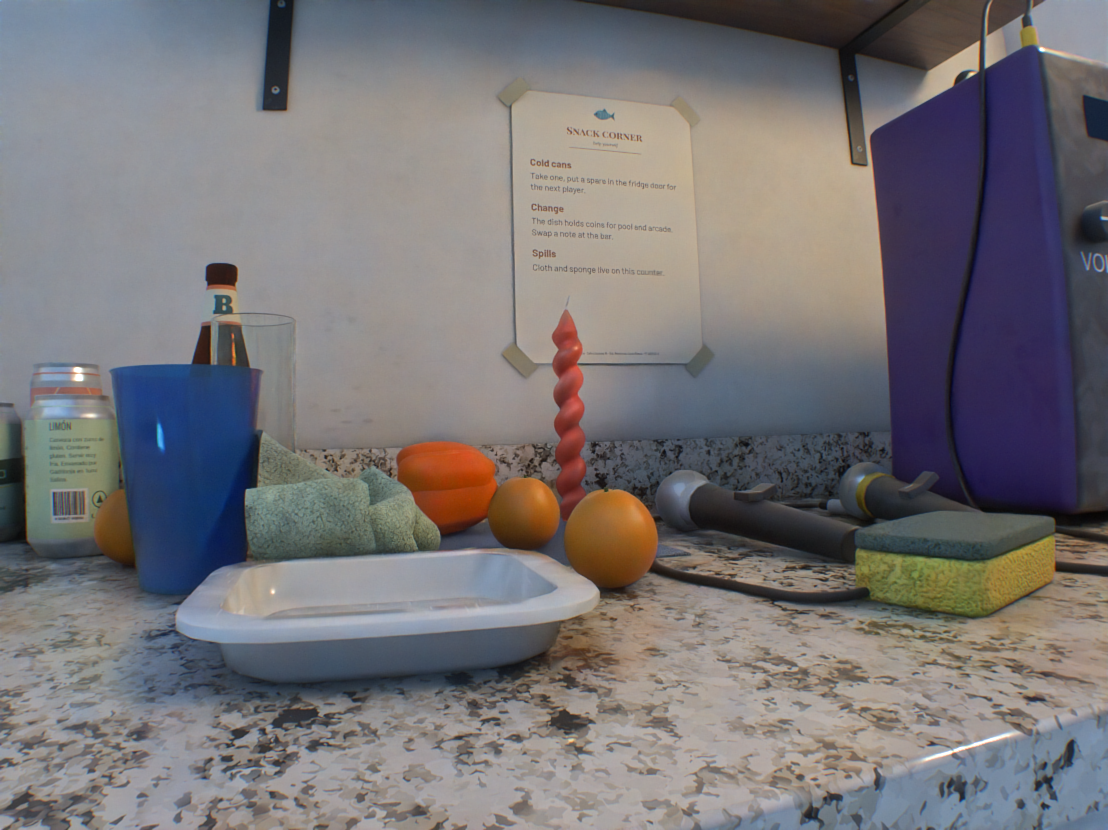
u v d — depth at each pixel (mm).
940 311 574
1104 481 461
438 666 233
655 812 142
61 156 617
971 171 531
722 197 802
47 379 520
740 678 222
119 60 634
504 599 317
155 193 641
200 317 649
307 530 323
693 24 805
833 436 805
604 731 186
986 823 159
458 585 332
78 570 409
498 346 725
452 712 202
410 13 715
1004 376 511
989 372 525
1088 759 170
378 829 136
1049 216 466
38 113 612
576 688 221
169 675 227
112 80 632
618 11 780
